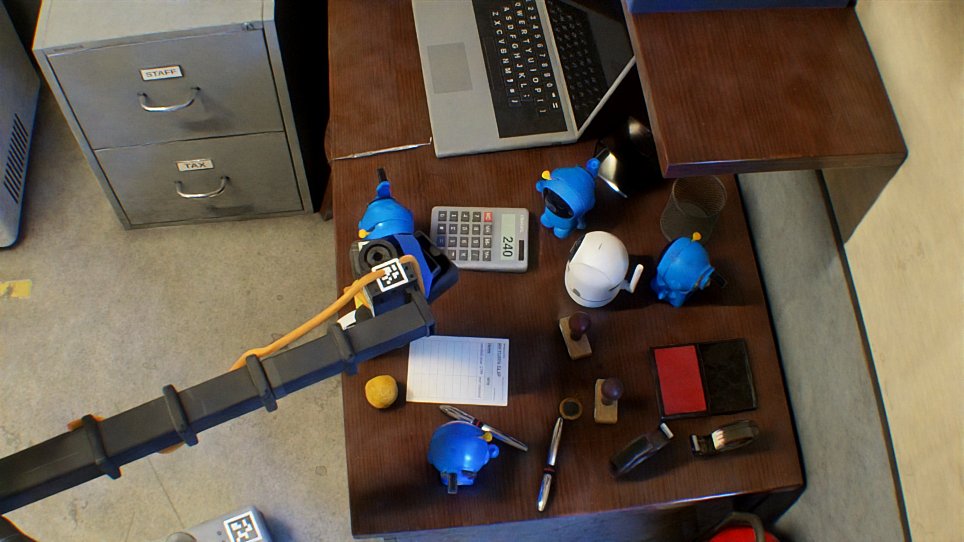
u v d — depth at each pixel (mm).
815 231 1300
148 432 985
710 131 1014
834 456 1273
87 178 2388
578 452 1370
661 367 1416
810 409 1354
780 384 1424
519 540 1586
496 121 1590
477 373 1417
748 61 1058
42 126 2455
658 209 1548
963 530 923
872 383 1149
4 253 2285
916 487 1035
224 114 1964
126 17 1728
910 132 1009
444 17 1684
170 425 989
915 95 987
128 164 2077
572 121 1593
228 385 1014
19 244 2298
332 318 2246
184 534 1838
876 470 1142
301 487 2069
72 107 1868
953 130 915
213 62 1813
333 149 1575
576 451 1371
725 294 1487
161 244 2313
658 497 1344
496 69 1635
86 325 2211
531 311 1463
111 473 988
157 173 2123
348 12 1703
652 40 1064
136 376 2162
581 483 1350
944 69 918
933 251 981
